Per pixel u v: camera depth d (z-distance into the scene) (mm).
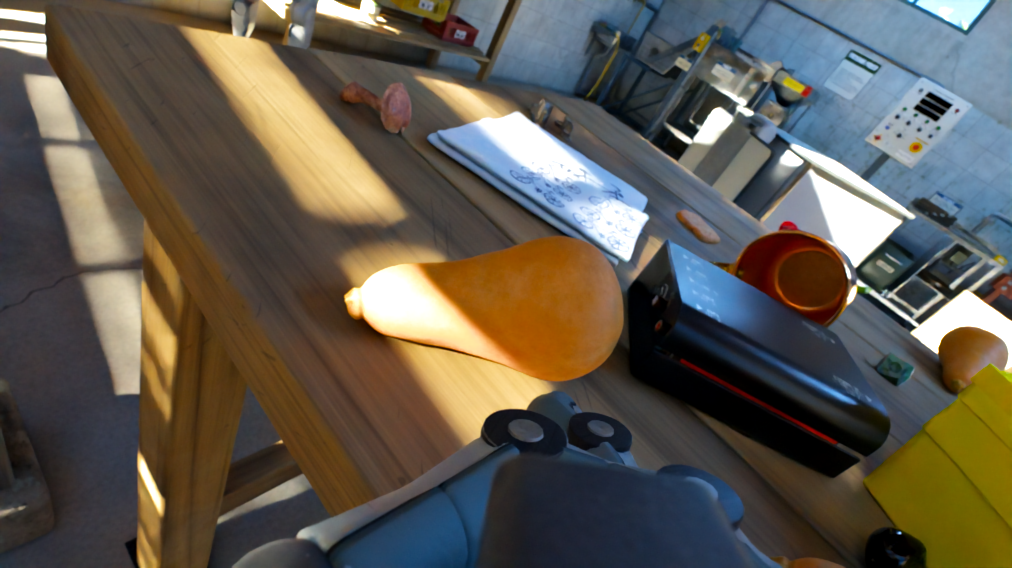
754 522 233
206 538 684
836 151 4406
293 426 190
